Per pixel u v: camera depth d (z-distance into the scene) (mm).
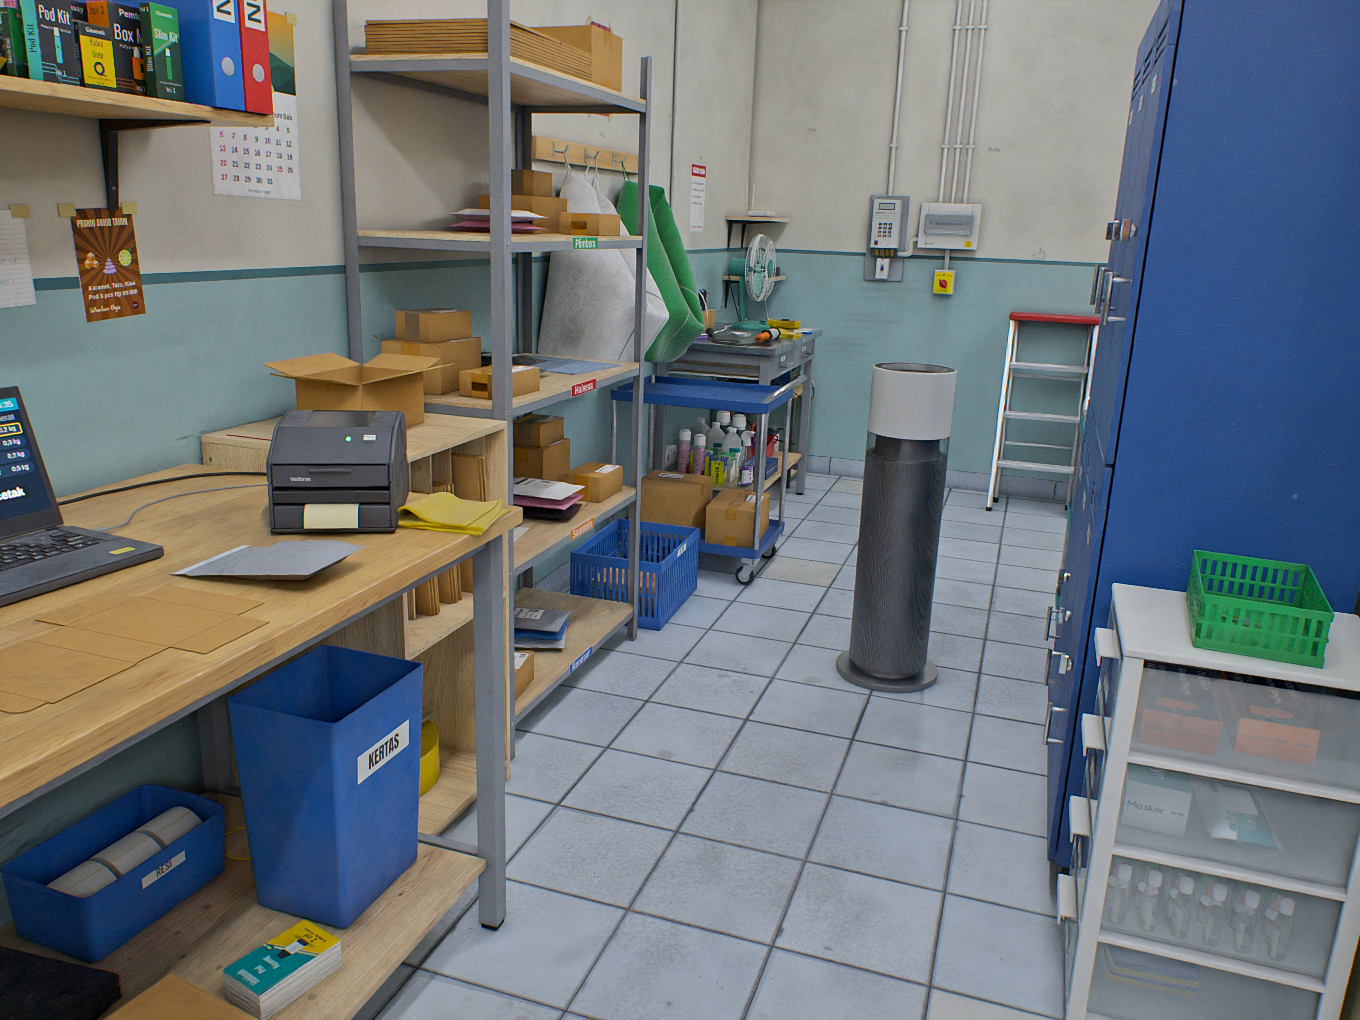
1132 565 1978
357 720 1706
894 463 2999
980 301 5378
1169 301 1850
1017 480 5533
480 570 1836
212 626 1269
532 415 3282
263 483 1937
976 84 5118
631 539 3391
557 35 2789
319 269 2377
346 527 1625
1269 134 1741
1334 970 1657
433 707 2587
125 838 1823
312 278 2358
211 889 1871
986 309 5377
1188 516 1925
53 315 1750
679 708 2984
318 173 2335
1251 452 1865
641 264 3156
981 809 2520
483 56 2228
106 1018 1477
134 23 1595
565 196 3375
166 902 1794
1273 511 1877
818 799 2537
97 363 1843
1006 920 2117
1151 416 1905
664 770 2645
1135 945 1756
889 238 5371
